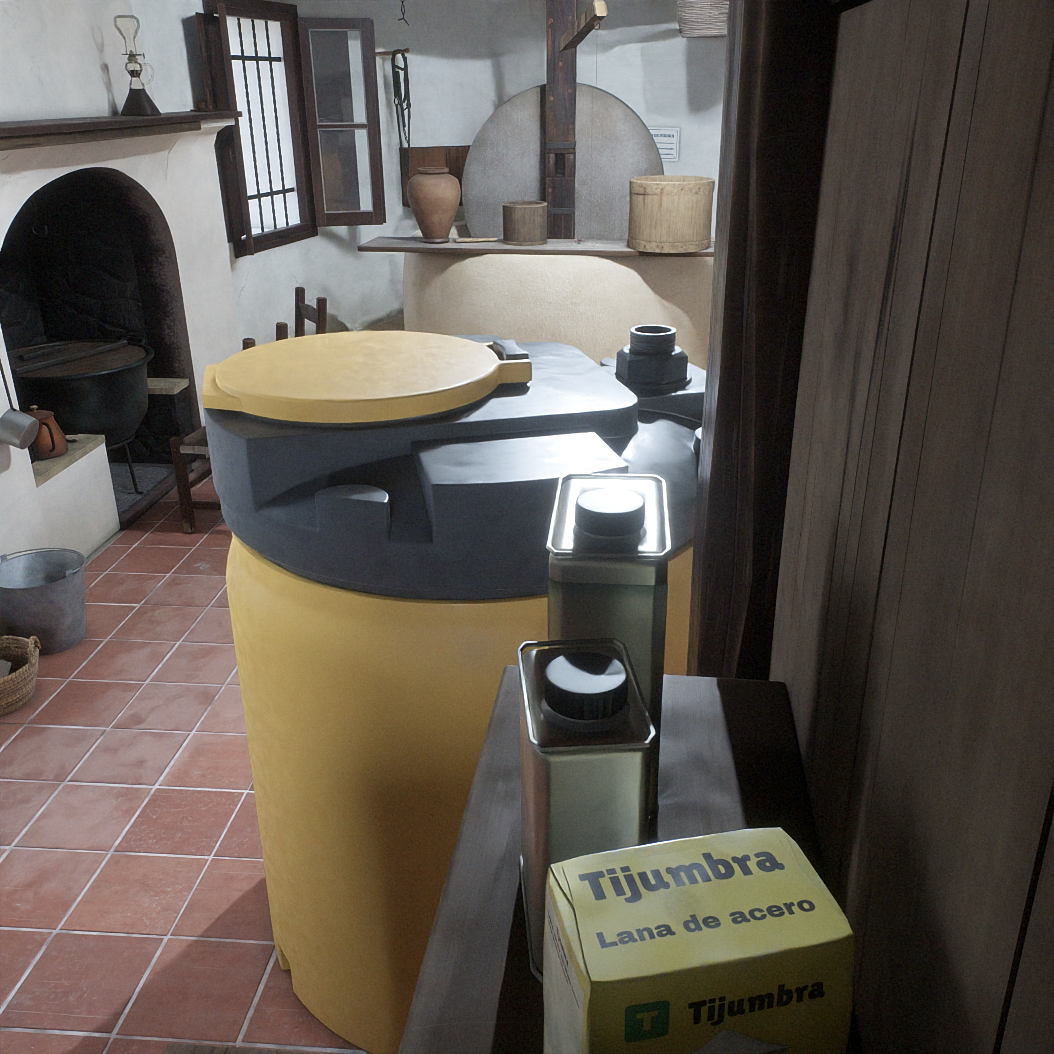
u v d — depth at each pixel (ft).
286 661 5.600
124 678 10.635
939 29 1.291
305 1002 6.801
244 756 9.375
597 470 4.975
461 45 25.563
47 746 9.565
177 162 15.394
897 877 1.309
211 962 7.197
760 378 2.406
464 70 25.802
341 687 5.427
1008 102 1.018
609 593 1.739
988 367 1.035
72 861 8.149
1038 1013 0.852
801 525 2.225
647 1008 1.059
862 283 1.684
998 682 0.968
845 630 1.697
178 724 9.859
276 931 6.998
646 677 1.797
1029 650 0.895
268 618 5.630
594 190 20.881
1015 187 0.985
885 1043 1.345
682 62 24.555
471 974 1.589
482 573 5.038
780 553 2.575
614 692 1.436
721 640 2.731
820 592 1.951
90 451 13.399
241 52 20.343
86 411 13.998
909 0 1.461
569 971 1.101
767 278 2.313
